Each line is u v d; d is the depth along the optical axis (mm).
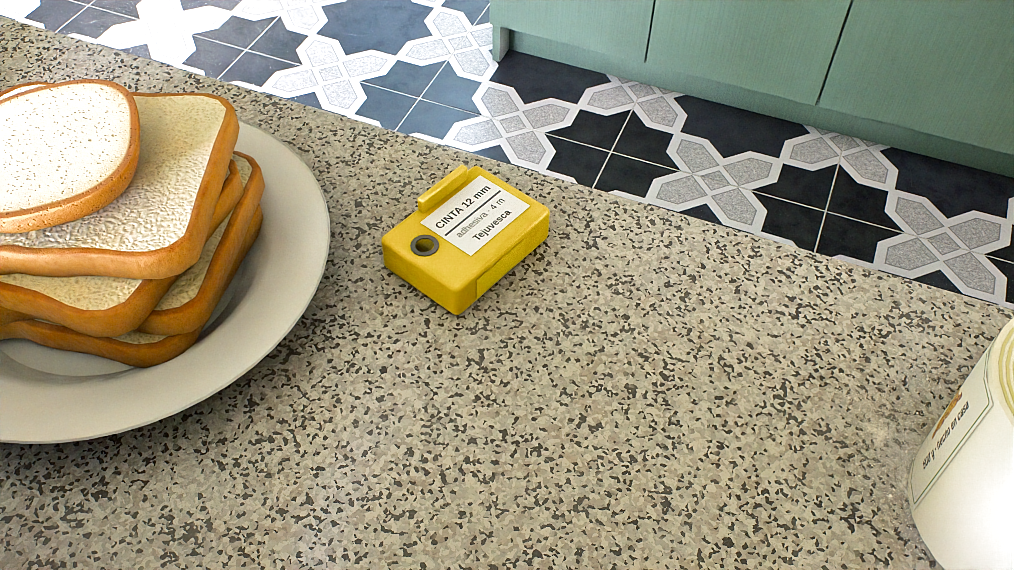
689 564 333
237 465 357
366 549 336
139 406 352
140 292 347
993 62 1561
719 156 1808
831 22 1620
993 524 301
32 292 347
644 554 335
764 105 1873
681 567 332
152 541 337
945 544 326
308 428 368
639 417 372
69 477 353
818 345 396
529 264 424
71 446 362
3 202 334
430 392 379
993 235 1678
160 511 345
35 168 347
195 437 365
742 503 349
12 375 367
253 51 2013
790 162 1798
